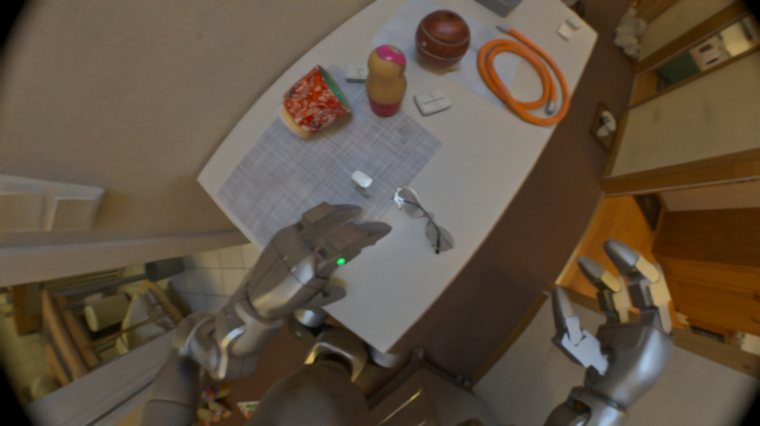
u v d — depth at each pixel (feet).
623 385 0.255
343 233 0.626
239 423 3.394
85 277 2.510
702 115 1.561
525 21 1.158
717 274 1.812
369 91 0.850
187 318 0.690
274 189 1.029
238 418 3.408
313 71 0.754
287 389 0.734
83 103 0.294
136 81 0.443
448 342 3.696
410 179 1.048
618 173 3.543
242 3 0.583
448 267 1.031
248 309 0.510
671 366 0.909
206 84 0.739
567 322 0.437
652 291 0.308
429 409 1.972
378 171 1.047
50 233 0.302
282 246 0.595
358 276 1.019
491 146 1.076
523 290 3.791
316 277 0.537
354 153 1.050
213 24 0.559
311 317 1.455
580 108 4.112
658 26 3.204
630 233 3.943
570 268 3.842
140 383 1.367
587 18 4.442
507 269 3.812
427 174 1.058
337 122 1.058
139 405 1.164
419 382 2.544
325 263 0.556
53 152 0.248
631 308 3.810
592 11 4.507
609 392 0.274
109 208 0.582
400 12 1.126
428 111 1.034
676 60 3.199
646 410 0.843
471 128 1.080
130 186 0.655
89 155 0.399
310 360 1.241
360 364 1.250
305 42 1.050
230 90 0.884
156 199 0.848
